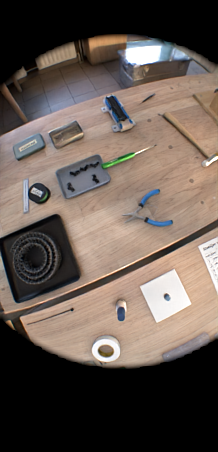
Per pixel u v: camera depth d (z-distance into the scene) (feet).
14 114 5.161
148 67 4.451
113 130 1.399
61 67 6.038
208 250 1.239
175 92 1.584
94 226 1.145
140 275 1.190
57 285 1.004
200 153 1.336
